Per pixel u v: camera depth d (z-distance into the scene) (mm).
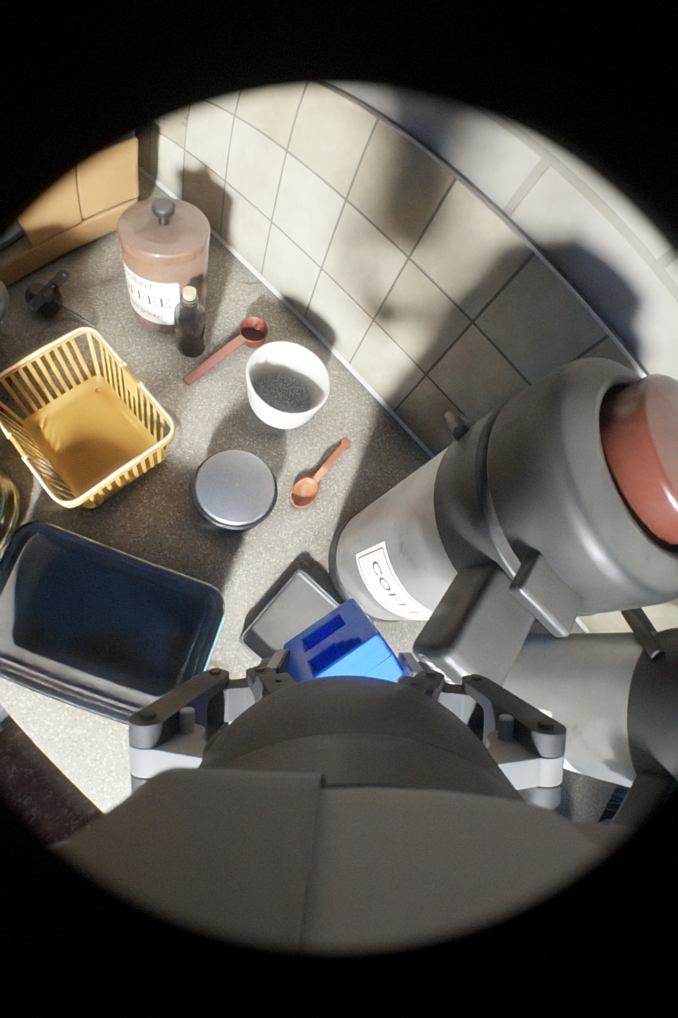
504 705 126
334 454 521
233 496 426
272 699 79
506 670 195
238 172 451
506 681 406
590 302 308
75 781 342
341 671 179
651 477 150
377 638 180
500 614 201
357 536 397
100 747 359
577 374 182
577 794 514
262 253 531
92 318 471
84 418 435
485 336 396
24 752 985
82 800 1003
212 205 525
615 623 535
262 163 419
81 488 415
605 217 253
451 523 237
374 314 477
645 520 162
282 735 58
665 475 146
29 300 423
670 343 282
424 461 576
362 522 397
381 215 377
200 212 409
